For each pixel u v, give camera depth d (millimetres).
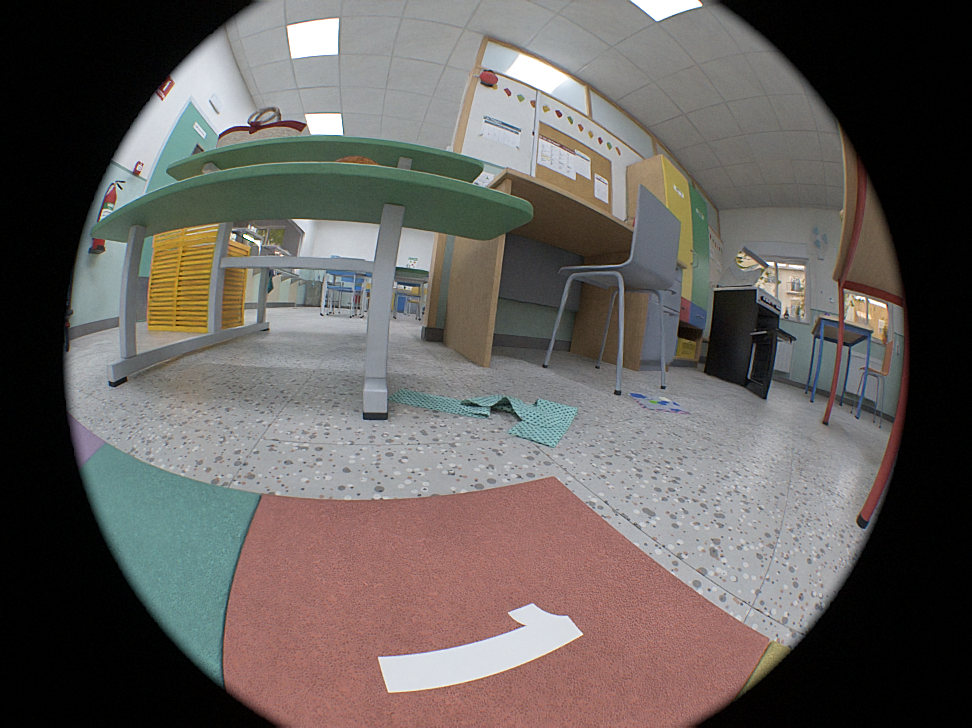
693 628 63
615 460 344
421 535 174
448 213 437
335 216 441
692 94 1063
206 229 700
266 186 252
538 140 1478
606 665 61
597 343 1625
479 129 1328
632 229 1070
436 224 506
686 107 1300
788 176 1092
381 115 2366
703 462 320
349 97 1845
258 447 232
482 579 138
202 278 766
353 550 141
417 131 2842
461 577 138
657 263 770
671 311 1357
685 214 1649
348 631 75
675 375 1365
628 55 963
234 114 994
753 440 385
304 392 442
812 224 1239
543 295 1658
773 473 235
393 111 2309
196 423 210
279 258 701
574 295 1760
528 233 1452
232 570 72
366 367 432
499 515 211
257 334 1001
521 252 1541
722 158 1759
